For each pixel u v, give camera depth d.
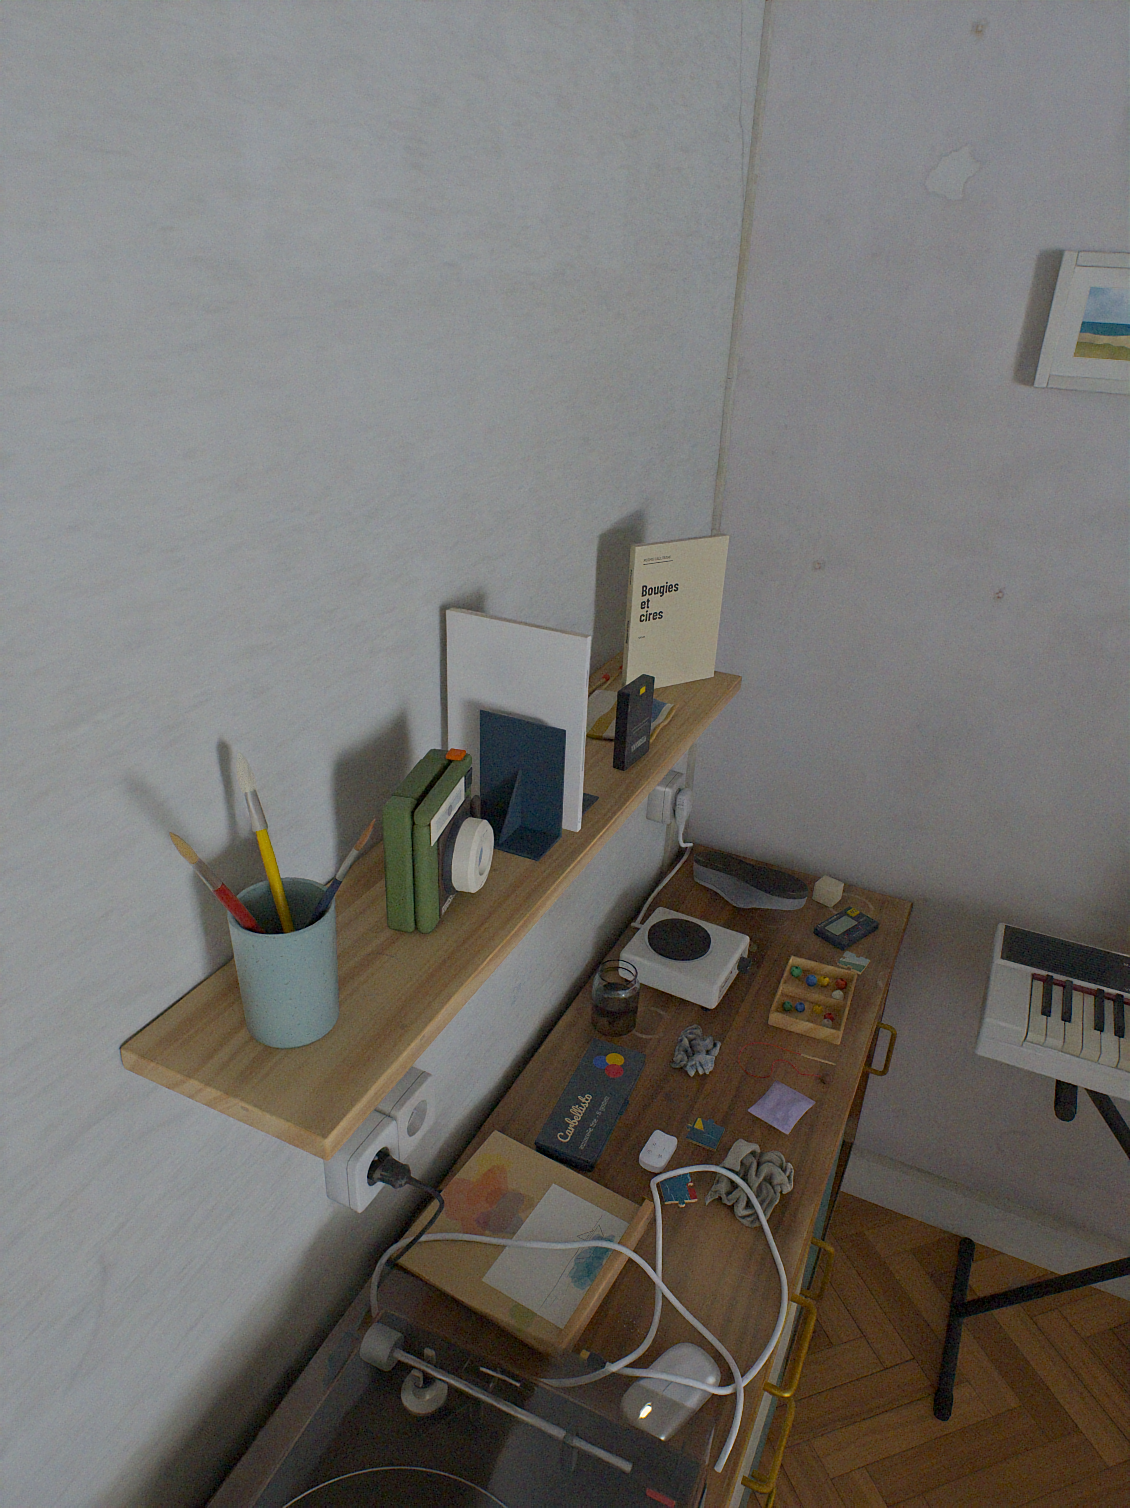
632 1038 1.485
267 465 0.725
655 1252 1.172
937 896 1.820
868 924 1.727
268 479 0.729
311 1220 1.025
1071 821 1.665
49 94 0.521
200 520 0.679
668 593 1.276
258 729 0.781
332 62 0.693
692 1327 1.093
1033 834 1.701
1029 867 1.726
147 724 0.678
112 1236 0.762
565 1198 1.206
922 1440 1.717
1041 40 1.296
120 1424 0.821
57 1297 0.724
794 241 1.508
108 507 0.611
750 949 1.682
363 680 0.893
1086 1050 1.428
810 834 1.882
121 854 0.683
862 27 1.371
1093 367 1.391
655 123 1.167
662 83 1.160
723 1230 1.201
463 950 0.831
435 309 0.864
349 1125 0.676
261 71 0.640
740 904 1.764
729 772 1.905
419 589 0.941
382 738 0.942
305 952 0.689
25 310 0.536
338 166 0.721
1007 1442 1.719
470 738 1.014
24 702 0.589
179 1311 0.859
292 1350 1.051
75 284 0.558
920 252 1.444
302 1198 1.000
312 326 0.734
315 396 0.754
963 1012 1.889
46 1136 0.680
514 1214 1.184
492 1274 1.114
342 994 0.778
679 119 1.224
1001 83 1.330
